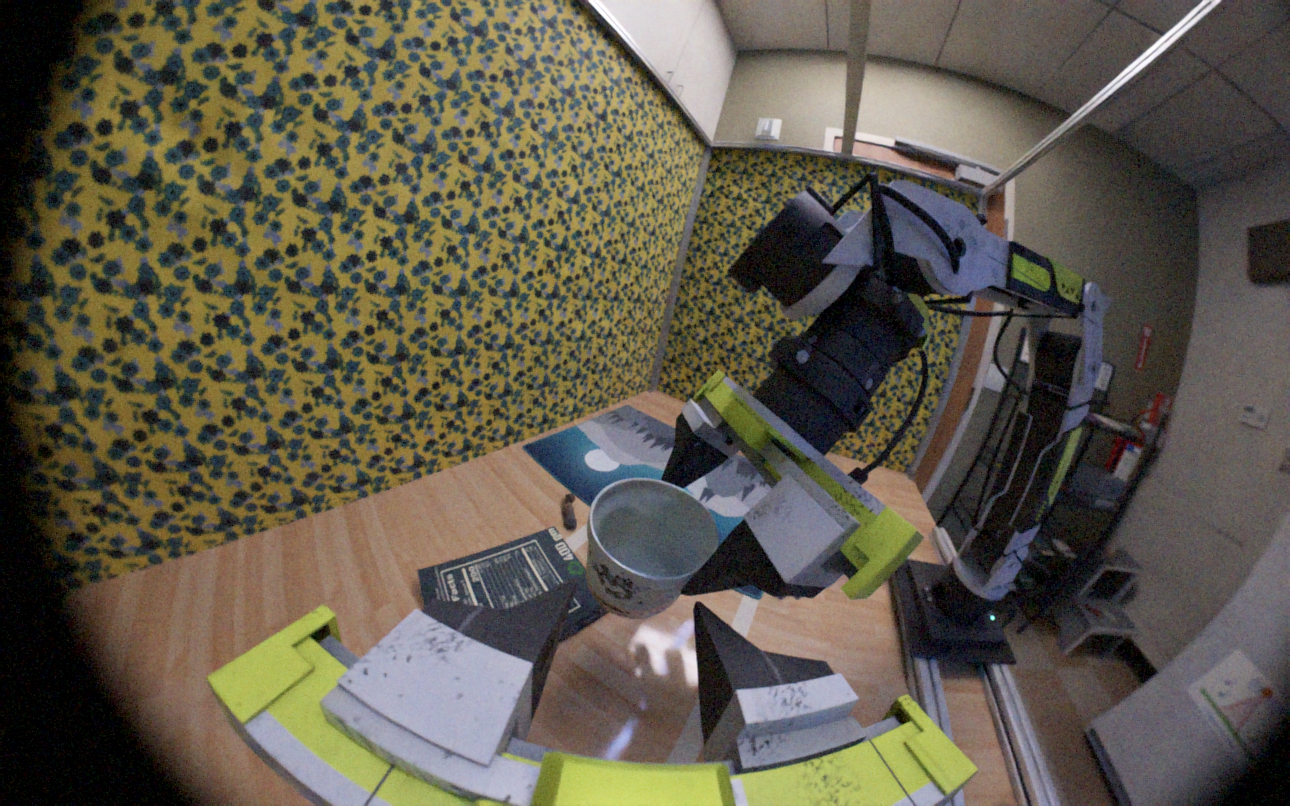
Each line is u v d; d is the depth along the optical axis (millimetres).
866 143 989
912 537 58
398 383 239
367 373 196
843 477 93
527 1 194
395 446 232
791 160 741
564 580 212
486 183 297
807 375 126
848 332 132
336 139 100
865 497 80
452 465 326
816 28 853
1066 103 432
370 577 103
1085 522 475
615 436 610
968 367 877
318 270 124
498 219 337
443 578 144
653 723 95
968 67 654
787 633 210
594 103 404
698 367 894
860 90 395
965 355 883
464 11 140
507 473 376
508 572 192
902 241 115
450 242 277
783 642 197
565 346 551
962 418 877
